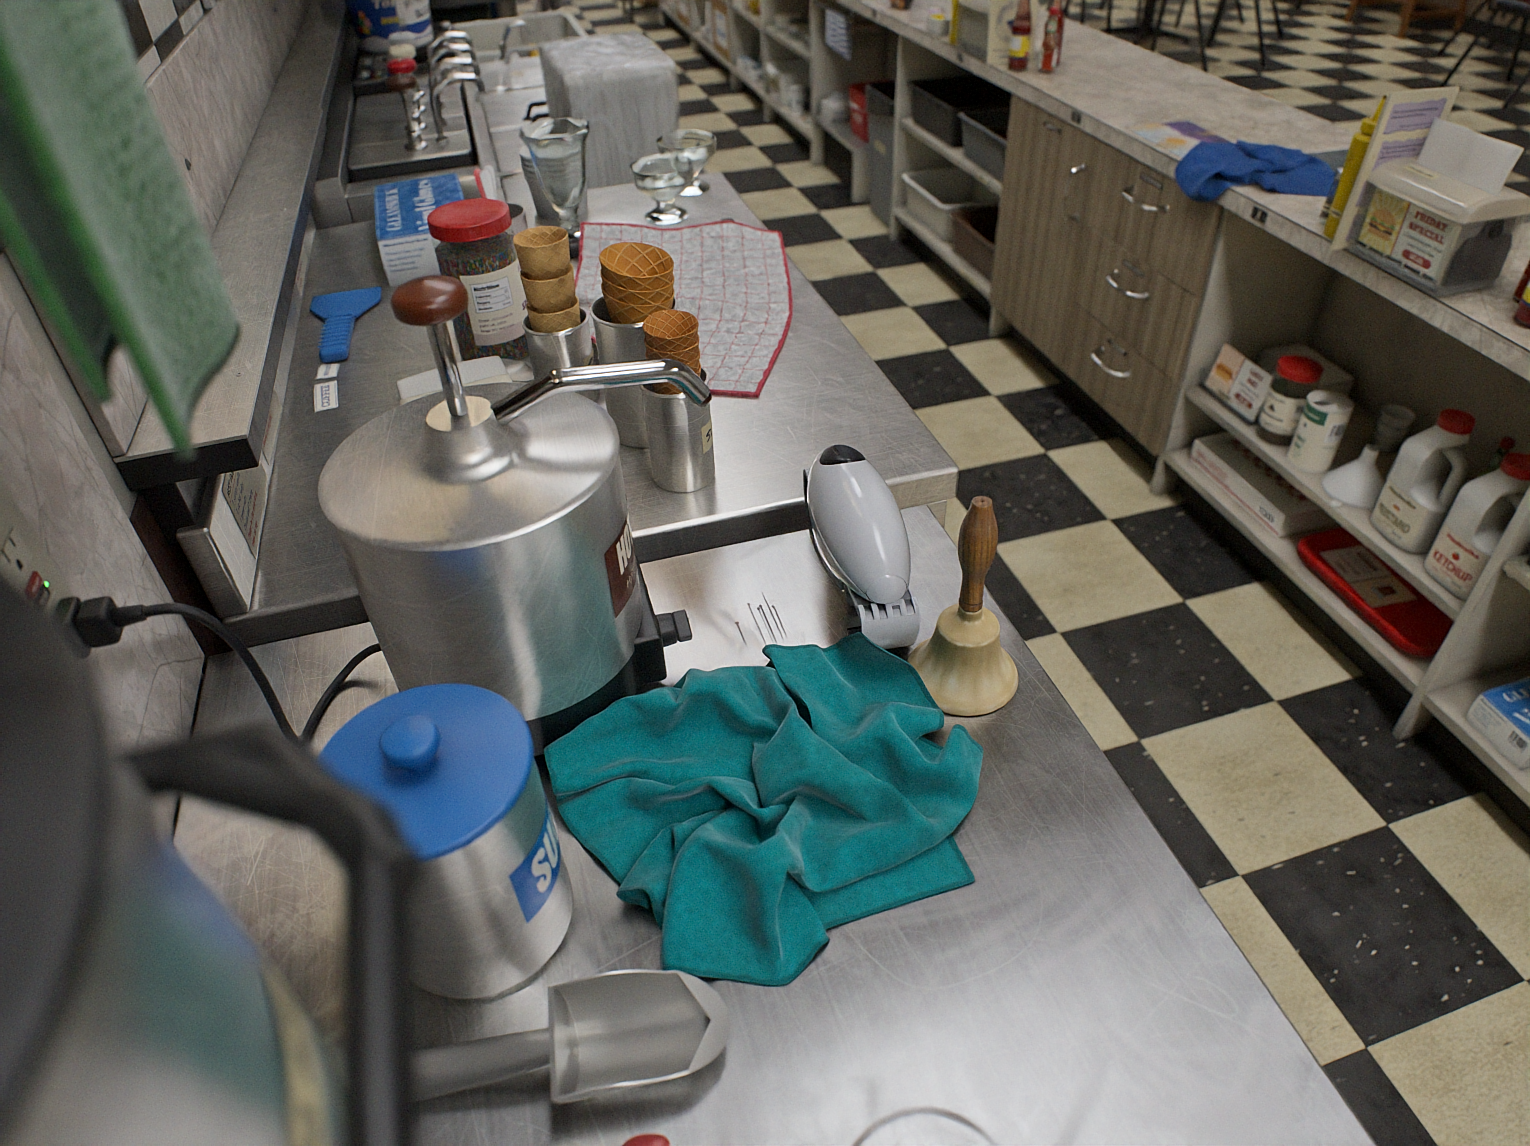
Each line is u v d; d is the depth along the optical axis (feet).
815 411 3.347
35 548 1.759
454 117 5.707
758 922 1.829
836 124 13.318
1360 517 5.970
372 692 2.414
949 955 1.845
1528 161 13.860
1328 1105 1.605
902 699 2.333
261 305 2.893
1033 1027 1.734
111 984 0.408
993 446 8.445
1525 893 5.047
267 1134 0.526
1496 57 18.645
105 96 0.825
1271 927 4.982
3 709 0.444
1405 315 6.411
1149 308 7.269
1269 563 6.970
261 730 0.653
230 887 2.000
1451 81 17.238
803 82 14.923
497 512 1.849
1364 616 6.108
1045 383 9.231
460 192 4.546
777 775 2.060
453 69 6.666
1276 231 5.874
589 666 2.118
